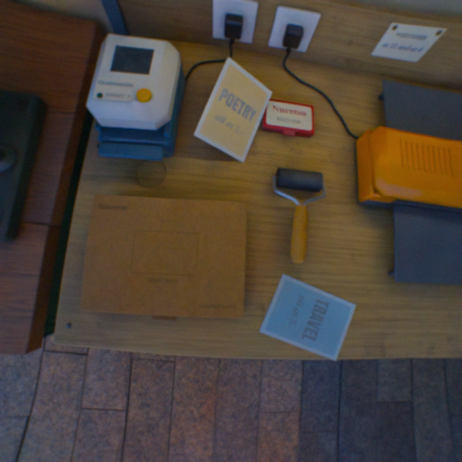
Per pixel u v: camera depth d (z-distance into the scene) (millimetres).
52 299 484
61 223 467
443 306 491
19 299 404
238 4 431
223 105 441
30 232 424
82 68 488
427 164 435
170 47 386
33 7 527
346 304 467
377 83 566
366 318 468
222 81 428
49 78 476
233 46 530
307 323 453
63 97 473
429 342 475
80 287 420
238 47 532
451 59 517
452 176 438
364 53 519
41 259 419
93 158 460
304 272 469
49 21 497
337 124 532
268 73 534
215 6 437
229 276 398
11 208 399
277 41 501
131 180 461
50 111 469
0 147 393
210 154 487
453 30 461
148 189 462
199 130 429
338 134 528
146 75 364
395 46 495
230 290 395
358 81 560
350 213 500
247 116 471
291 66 545
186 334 428
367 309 471
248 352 434
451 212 482
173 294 384
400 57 519
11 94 426
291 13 441
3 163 391
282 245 473
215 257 400
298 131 497
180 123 491
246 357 433
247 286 454
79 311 413
